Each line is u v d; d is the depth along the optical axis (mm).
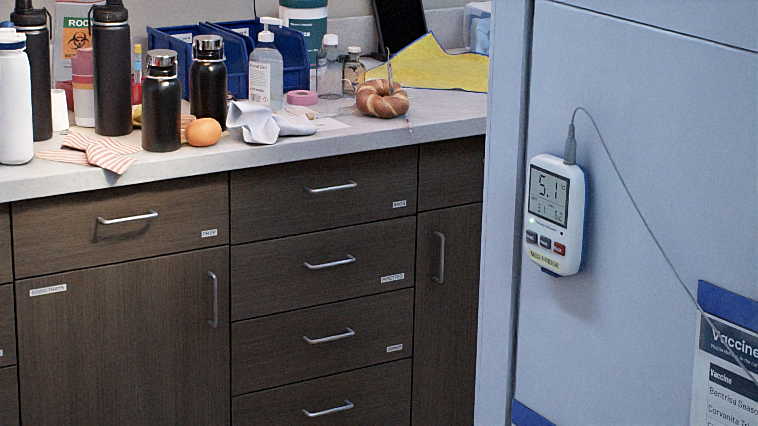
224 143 3132
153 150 3056
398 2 3919
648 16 1246
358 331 3390
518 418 1465
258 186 3167
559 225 1343
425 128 3315
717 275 1221
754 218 1180
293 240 3243
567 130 1350
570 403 1400
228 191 3144
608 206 1319
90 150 2987
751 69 1161
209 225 3131
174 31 3614
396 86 3374
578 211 1329
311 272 3287
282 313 3276
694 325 1251
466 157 3421
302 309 3300
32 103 3085
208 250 3145
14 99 2907
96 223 3001
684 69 1220
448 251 3462
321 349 3351
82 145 3060
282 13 3684
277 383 3314
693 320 1251
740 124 1178
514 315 1464
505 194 1440
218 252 3158
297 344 3315
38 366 3015
